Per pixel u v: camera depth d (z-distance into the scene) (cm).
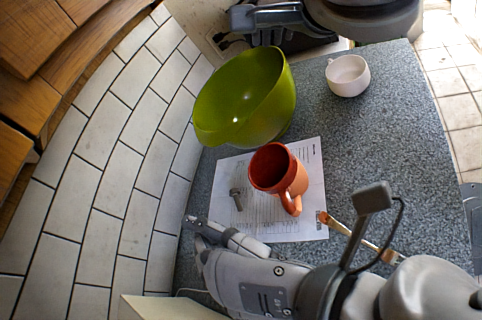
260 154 33.2
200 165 49.7
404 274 9.4
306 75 57.0
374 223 30.0
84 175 19.9
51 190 12.7
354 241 12.6
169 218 37.1
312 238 31.3
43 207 10.6
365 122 42.0
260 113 33.3
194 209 41.6
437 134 35.4
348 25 13.1
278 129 39.6
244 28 11.7
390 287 9.0
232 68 48.5
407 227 28.0
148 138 36.6
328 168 38.5
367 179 34.9
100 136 24.8
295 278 12.2
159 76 41.4
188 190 45.1
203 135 32.7
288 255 30.5
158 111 40.4
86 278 13.0
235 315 11.8
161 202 36.3
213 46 63.2
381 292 9.6
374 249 27.3
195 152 50.5
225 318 23.2
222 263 12.5
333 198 34.7
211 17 62.9
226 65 47.2
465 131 122.1
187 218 16.1
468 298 5.9
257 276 12.0
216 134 31.6
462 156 113.7
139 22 35.1
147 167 35.0
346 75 50.5
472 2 145.2
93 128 23.4
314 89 52.5
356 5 11.3
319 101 49.5
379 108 42.9
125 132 30.9
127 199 28.1
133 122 33.2
